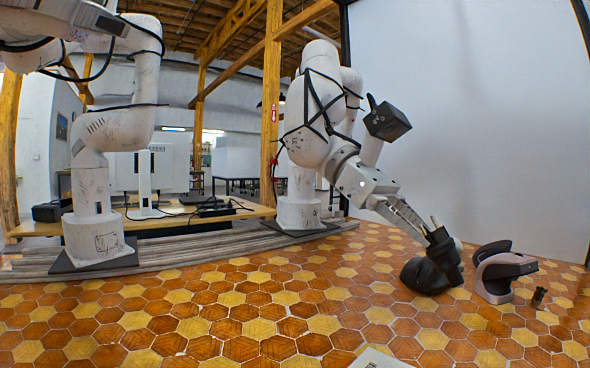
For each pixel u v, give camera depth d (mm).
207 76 9305
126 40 301
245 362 197
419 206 679
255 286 365
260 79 10089
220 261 458
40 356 117
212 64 9353
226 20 5741
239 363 194
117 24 69
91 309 228
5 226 1577
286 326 263
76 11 84
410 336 225
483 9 410
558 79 288
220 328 250
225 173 4069
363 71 820
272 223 691
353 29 829
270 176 3980
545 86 325
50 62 152
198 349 207
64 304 216
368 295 334
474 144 523
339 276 406
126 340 194
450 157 587
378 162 803
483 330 199
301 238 602
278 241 552
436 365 168
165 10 5209
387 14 690
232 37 5589
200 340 223
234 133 10208
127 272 347
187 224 1086
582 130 256
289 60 9661
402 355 195
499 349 158
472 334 199
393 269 423
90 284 287
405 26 643
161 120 7630
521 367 118
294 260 481
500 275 244
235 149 4077
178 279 363
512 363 129
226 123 9245
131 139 355
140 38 306
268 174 4051
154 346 197
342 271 427
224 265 440
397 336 229
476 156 521
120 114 346
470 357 164
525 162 403
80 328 185
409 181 707
